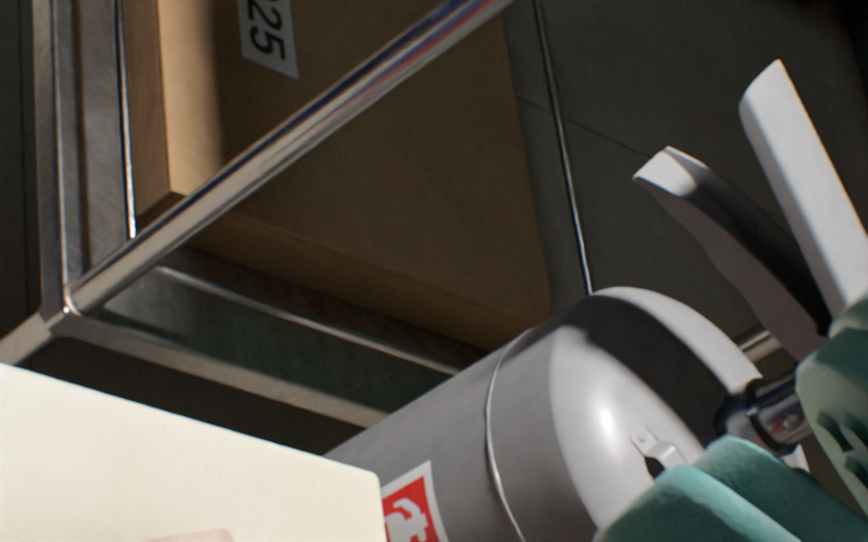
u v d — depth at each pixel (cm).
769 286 110.3
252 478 74.1
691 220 110.8
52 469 68.3
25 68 186.2
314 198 155.4
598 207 236.2
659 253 240.3
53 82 150.4
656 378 115.2
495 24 181.4
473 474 115.7
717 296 244.4
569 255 228.4
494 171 171.8
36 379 69.5
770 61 278.5
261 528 73.3
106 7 157.3
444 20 121.4
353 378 157.4
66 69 151.5
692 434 114.5
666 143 251.8
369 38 168.6
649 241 240.0
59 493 68.1
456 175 168.2
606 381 113.6
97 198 147.9
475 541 115.4
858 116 288.5
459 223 165.7
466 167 169.5
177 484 71.6
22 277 175.3
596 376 113.6
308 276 157.1
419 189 164.2
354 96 125.9
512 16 241.9
